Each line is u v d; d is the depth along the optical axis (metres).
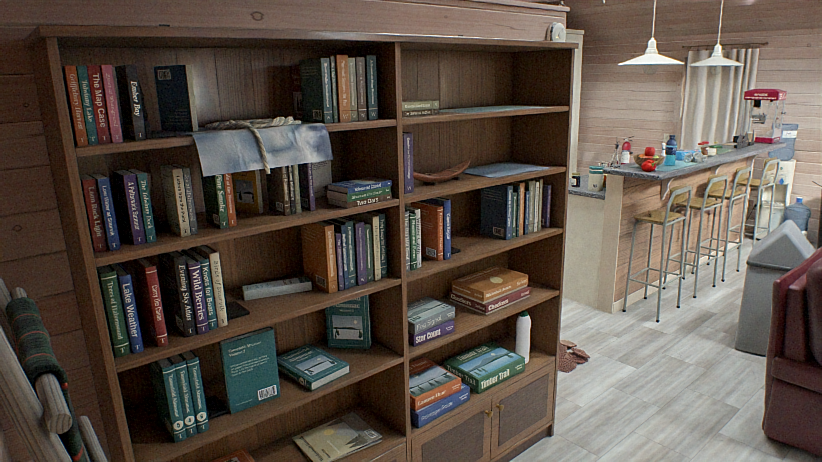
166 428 1.573
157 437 1.540
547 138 2.438
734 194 4.688
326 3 1.868
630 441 2.701
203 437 1.538
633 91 7.068
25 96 1.373
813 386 2.415
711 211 5.085
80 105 1.215
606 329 3.926
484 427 2.375
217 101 1.683
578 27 7.155
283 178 1.601
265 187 1.842
